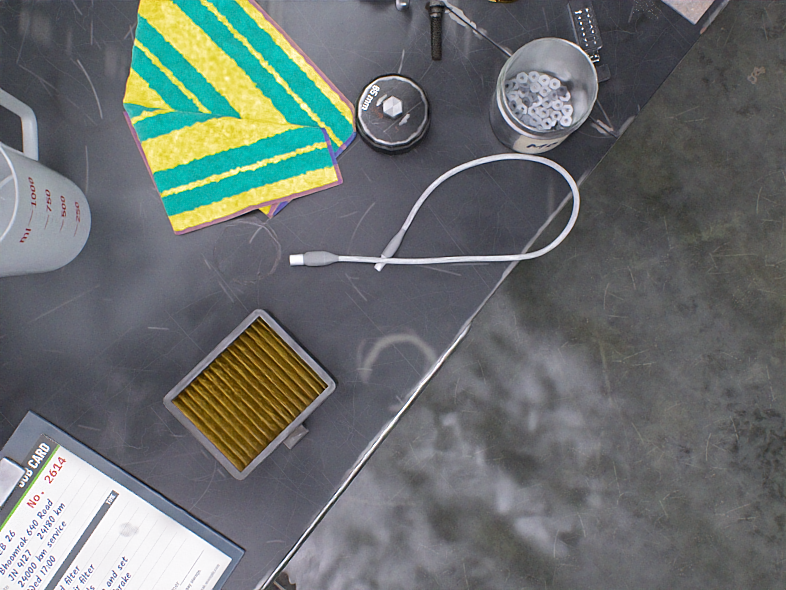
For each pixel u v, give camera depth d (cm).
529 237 72.1
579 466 158.3
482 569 157.8
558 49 66.0
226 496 71.5
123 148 72.8
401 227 72.3
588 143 72.4
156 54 72.2
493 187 72.3
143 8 72.3
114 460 71.7
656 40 72.6
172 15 72.6
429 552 158.0
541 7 72.9
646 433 158.4
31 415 71.6
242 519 71.4
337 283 72.1
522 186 72.3
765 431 158.2
